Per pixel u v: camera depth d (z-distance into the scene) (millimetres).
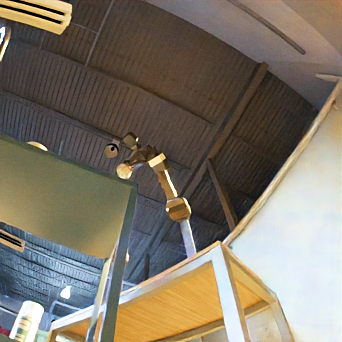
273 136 6099
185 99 5539
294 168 2522
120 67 5095
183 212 1017
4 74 4769
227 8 2643
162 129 5952
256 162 6517
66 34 4541
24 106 5361
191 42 4846
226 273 499
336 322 1258
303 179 2312
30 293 10284
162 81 5288
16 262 8881
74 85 5207
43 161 655
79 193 721
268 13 2110
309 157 2330
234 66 5132
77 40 4664
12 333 399
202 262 583
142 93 5004
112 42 4766
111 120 5783
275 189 2731
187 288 693
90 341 564
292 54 2967
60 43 4654
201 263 583
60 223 788
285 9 1782
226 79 5323
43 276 9365
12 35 4342
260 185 6990
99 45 4779
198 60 5048
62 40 4591
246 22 2807
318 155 2202
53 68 4929
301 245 1986
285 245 2193
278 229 2398
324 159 2097
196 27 4628
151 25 4607
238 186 6934
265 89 5412
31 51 4660
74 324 794
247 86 5103
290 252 2084
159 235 7072
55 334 839
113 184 707
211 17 3435
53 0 1670
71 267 8167
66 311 11227
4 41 556
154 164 949
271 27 2375
